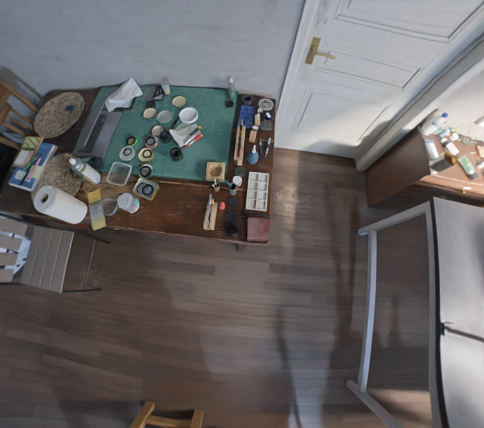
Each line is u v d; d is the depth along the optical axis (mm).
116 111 1164
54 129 1126
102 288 1595
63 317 1512
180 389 1415
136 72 1138
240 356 1500
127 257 1670
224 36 907
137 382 1413
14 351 1416
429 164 1137
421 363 1484
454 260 891
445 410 719
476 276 872
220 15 806
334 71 1126
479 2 725
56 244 1230
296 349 1521
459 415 713
